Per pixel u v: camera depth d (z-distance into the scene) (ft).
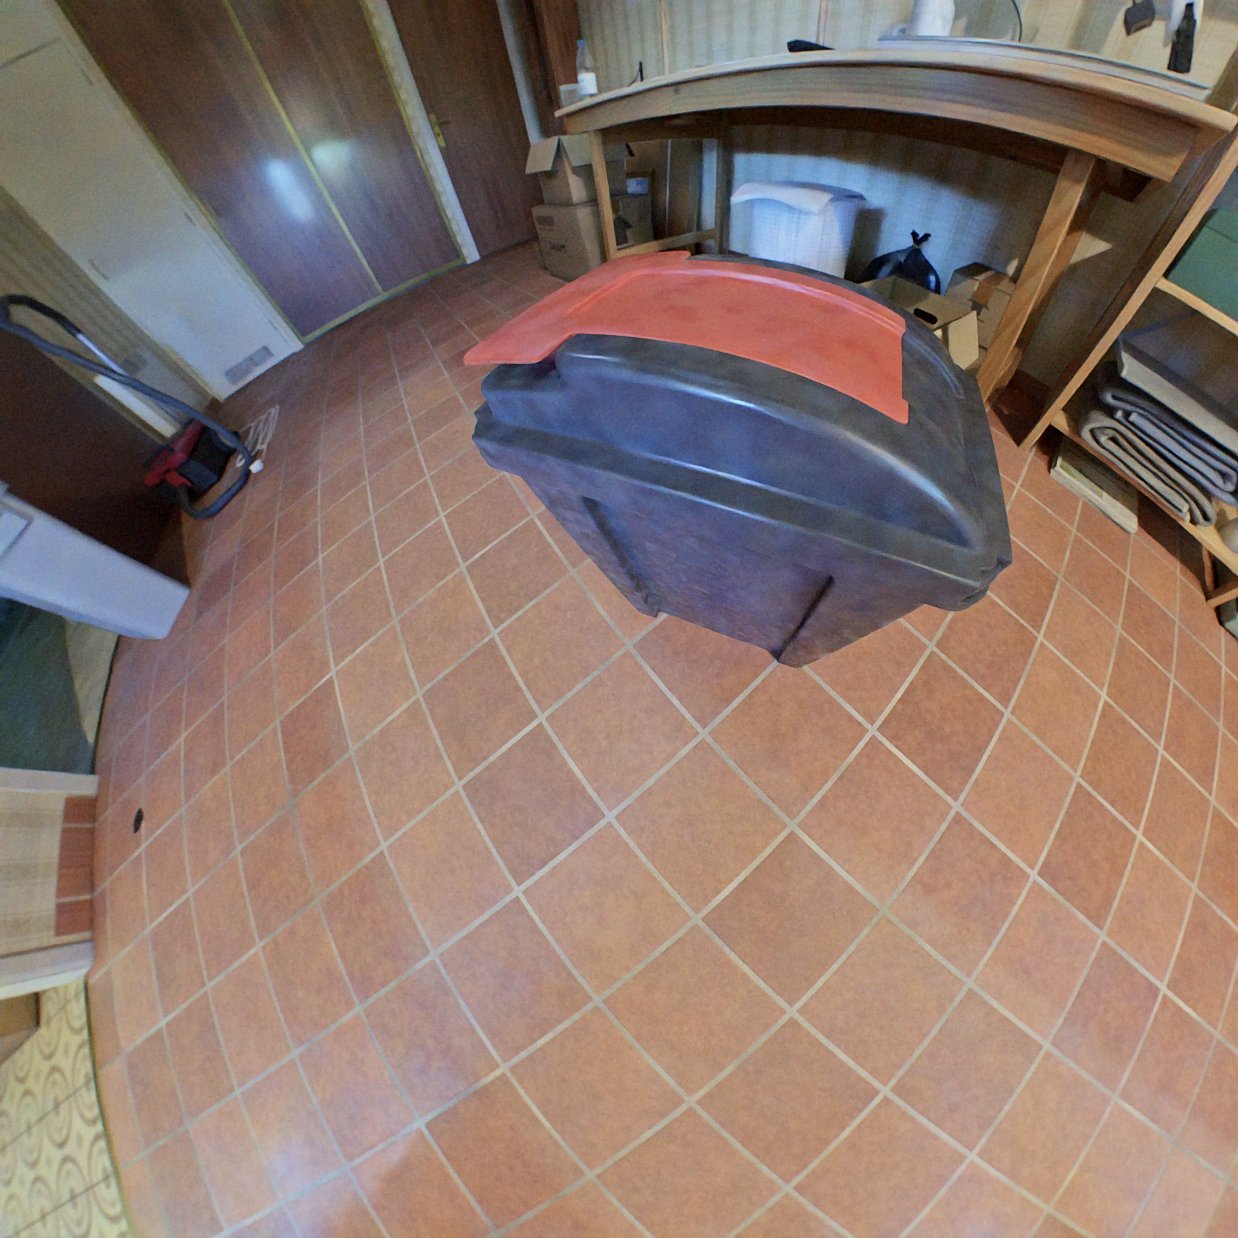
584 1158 0.533
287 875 1.019
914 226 3.189
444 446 2.906
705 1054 0.853
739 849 1.387
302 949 0.829
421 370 3.836
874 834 1.397
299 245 4.182
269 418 3.681
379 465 2.816
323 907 0.982
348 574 2.143
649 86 1.819
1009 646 1.885
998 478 0.696
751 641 1.877
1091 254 2.101
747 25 2.428
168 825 0.926
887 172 2.940
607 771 1.575
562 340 0.625
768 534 0.666
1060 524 2.407
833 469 0.567
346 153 3.779
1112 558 2.220
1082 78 0.598
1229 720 1.402
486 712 1.696
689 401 0.556
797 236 2.371
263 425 3.583
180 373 3.431
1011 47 0.713
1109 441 2.167
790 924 1.188
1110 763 1.426
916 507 0.561
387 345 4.542
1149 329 2.018
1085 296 2.365
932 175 2.657
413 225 5.723
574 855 1.342
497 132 5.421
